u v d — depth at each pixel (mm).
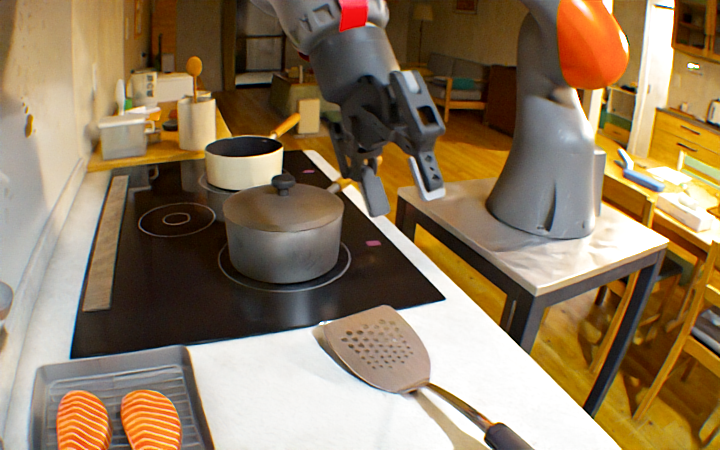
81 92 1087
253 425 438
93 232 787
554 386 502
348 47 382
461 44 6453
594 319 2051
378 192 460
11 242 523
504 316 1371
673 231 1401
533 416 460
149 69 1679
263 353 542
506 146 4874
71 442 335
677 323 1964
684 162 2075
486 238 818
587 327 1993
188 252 738
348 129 426
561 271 720
